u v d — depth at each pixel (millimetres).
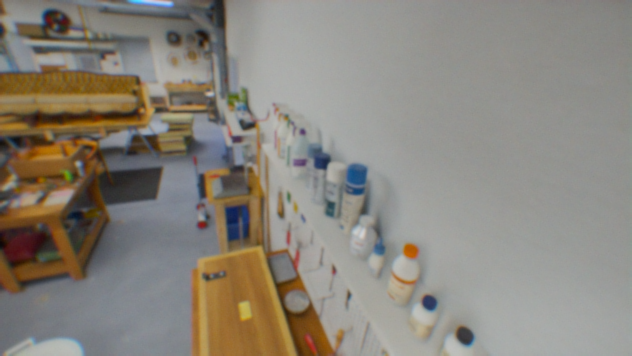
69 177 2812
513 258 509
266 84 2183
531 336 495
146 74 8146
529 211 475
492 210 537
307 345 1438
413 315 586
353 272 759
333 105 1128
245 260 1818
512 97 480
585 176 399
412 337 599
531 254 479
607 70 366
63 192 2599
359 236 781
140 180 4580
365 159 946
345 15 965
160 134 5406
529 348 500
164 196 4192
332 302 1308
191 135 5837
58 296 2545
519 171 483
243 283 1648
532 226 473
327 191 952
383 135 836
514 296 515
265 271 1741
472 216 580
